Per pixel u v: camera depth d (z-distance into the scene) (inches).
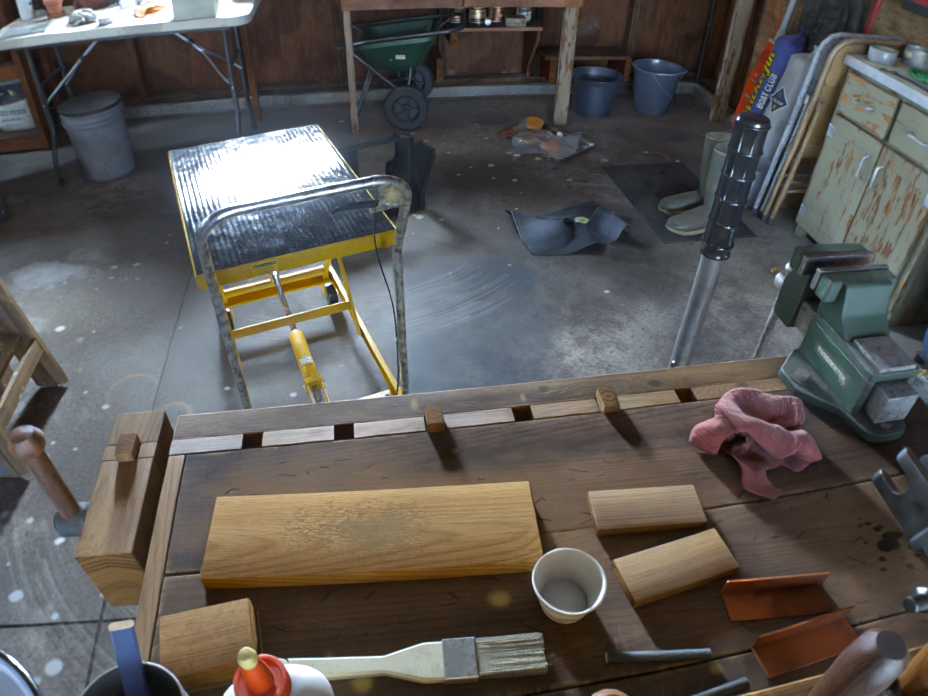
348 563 21.71
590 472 25.90
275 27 142.22
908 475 23.25
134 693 15.17
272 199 42.56
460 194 115.65
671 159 130.13
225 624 19.35
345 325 86.37
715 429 26.18
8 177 121.30
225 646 18.80
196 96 145.94
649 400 29.10
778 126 112.53
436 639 20.47
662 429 27.75
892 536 23.42
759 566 22.59
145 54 140.58
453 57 153.69
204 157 68.74
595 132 139.82
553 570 21.73
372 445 26.76
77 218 108.06
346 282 76.27
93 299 89.91
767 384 30.03
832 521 24.06
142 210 110.15
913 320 88.62
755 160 30.69
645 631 20.74
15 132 129.80
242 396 56.68
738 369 30.81
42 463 23.51
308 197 43.48
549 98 155.87
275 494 24.71
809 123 97.24
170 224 106.39
